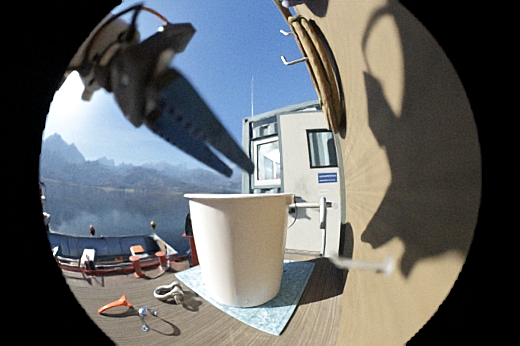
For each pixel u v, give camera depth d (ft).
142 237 7.907
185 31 0.244
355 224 0.722
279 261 0.857
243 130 7.729
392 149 0.212
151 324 0.275
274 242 0.813
